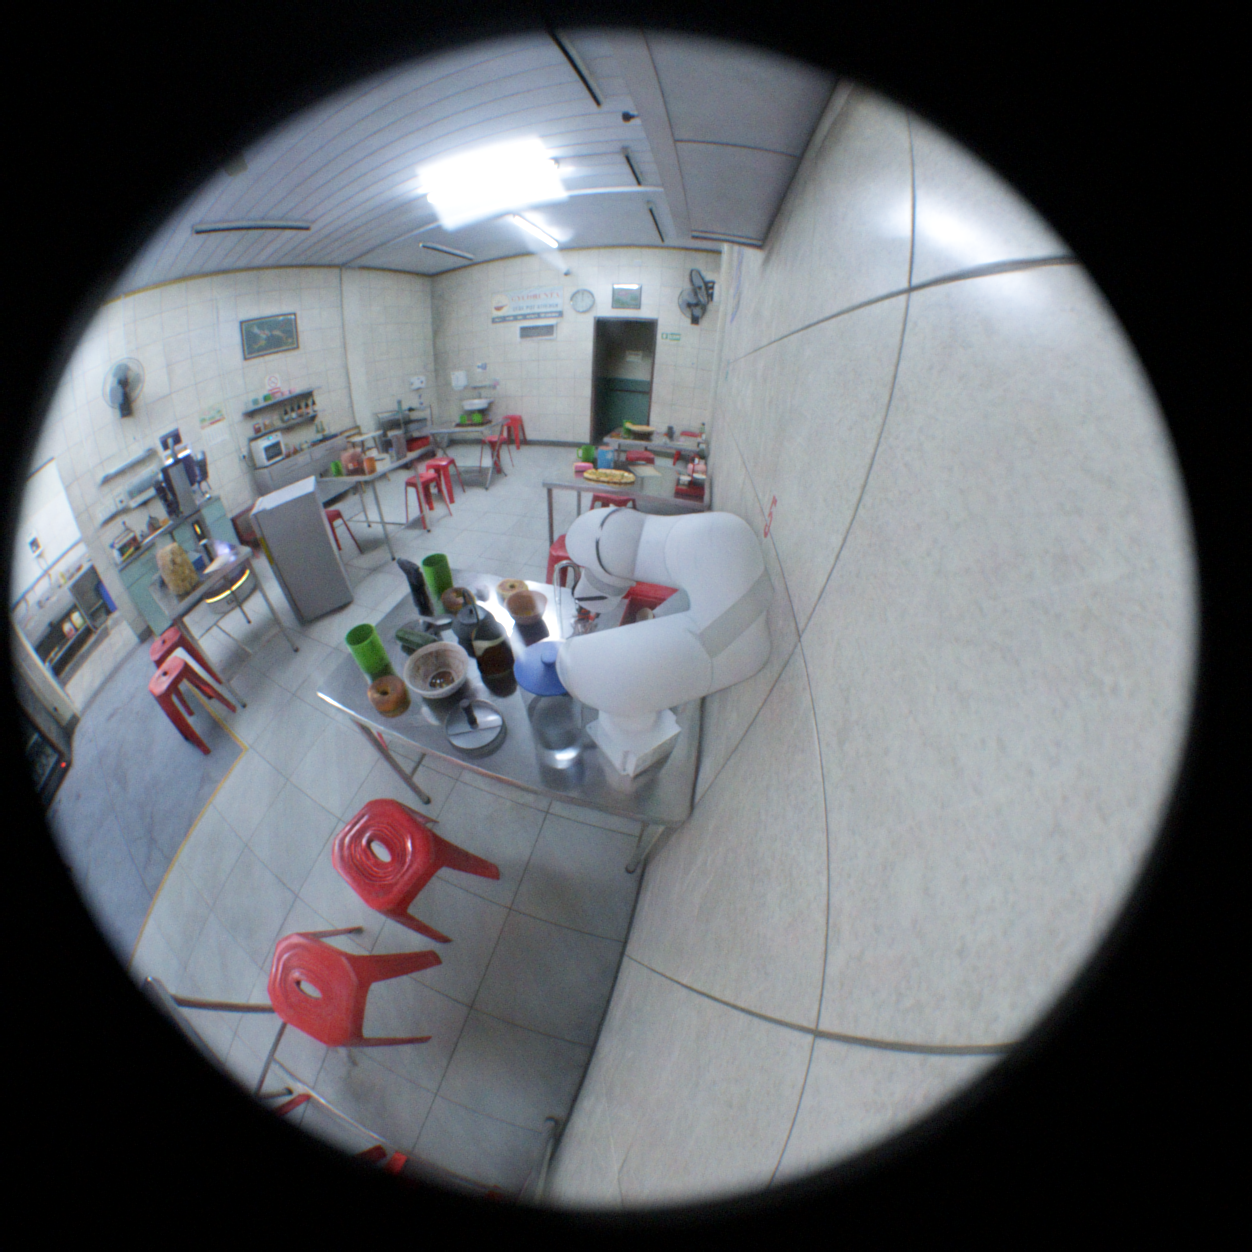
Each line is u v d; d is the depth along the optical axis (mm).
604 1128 154
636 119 686
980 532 91
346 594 2068
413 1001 595
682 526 311
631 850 1120
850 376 214
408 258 2780
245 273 1207
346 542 2818
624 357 5361
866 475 200
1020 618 68
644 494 1711
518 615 930
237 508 2477
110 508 930
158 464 1355
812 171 164
